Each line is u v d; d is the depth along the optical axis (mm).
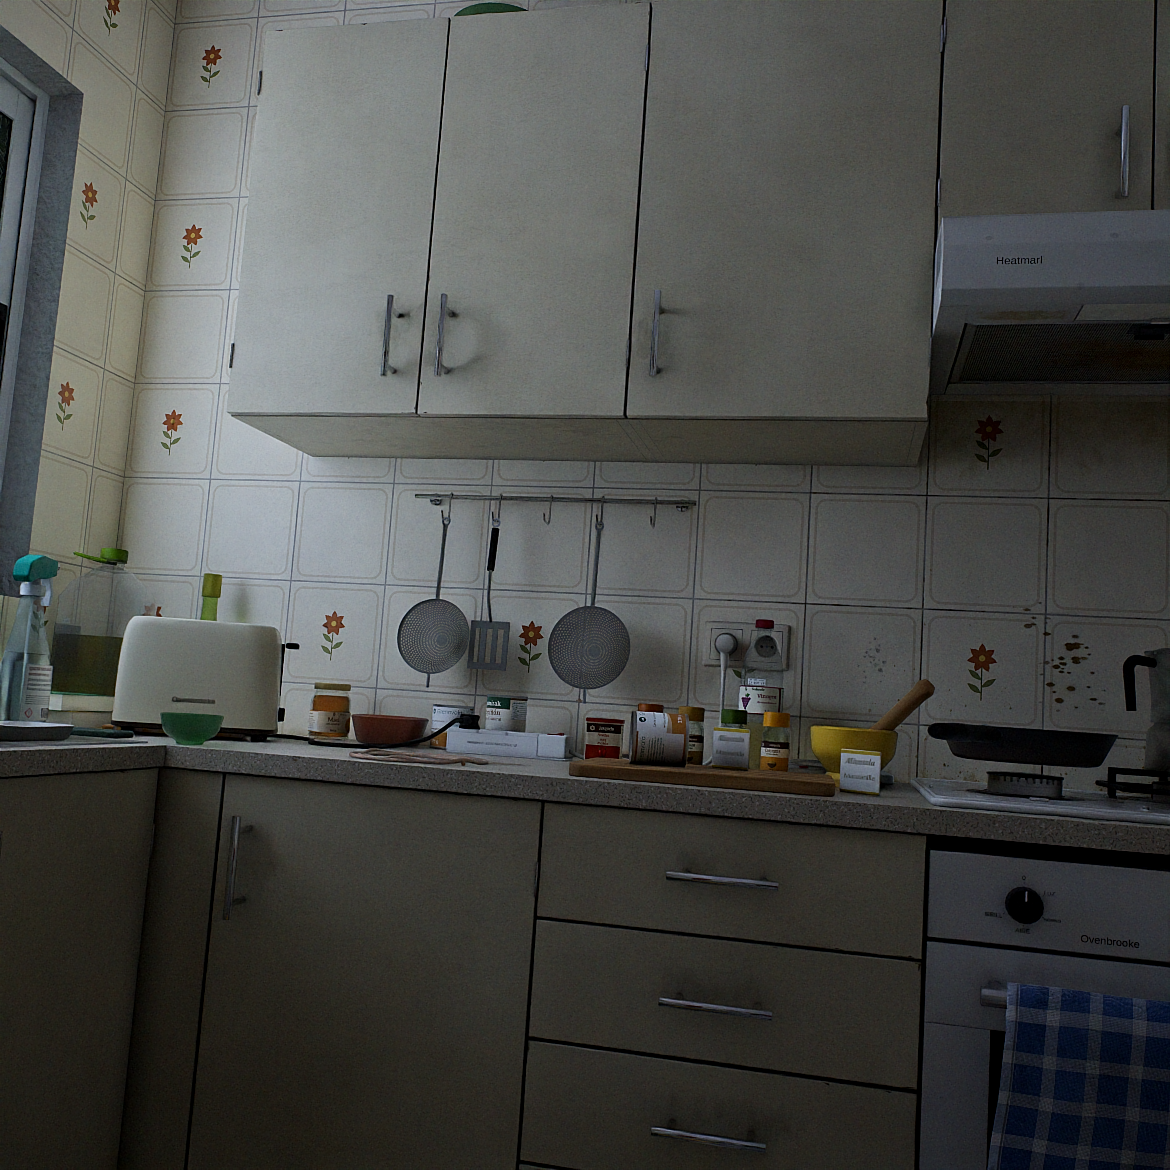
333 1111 1490
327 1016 1507
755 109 1801
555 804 1473
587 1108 1418
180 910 1572
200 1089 1535
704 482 2084
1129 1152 1217
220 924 1557
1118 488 1924
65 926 1415
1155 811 1442
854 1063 1355
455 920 1484
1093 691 1895
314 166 1968
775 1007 1382
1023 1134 1243
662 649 2065
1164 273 1491
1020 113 1707
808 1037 1370
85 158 2203
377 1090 1481
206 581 2202
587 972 1438
